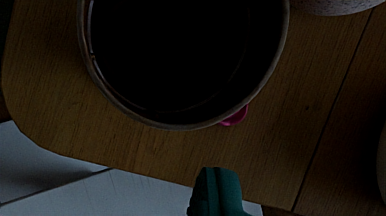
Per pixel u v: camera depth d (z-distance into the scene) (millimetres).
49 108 416
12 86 405
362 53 460
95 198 517
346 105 472
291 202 490
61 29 401
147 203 531
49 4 394
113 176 514
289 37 442
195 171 460
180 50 417
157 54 414
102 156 438
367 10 450
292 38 443
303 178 489
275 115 461
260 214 564
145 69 420
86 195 514
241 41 317
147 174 451
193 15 394
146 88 426
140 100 354
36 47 401
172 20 414
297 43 445
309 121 469
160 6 409
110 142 436
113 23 405
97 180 512
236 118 446
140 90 425
